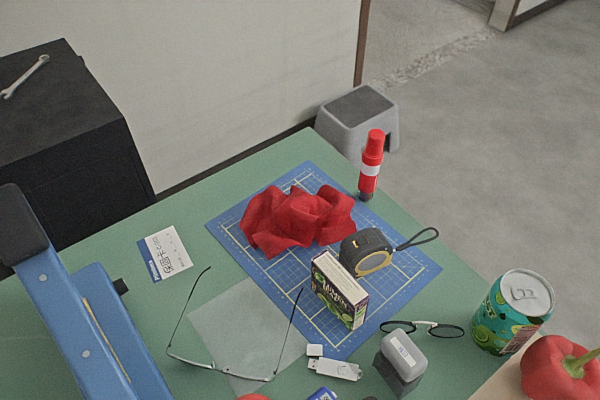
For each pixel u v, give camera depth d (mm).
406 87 2348
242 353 567
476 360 560
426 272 639
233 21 1499
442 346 572
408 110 2225
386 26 2748
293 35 1698
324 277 558
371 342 576
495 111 2219
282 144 817
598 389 476
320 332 582
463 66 2471
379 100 1919
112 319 543
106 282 577
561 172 1949
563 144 2063
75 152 929
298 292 620
